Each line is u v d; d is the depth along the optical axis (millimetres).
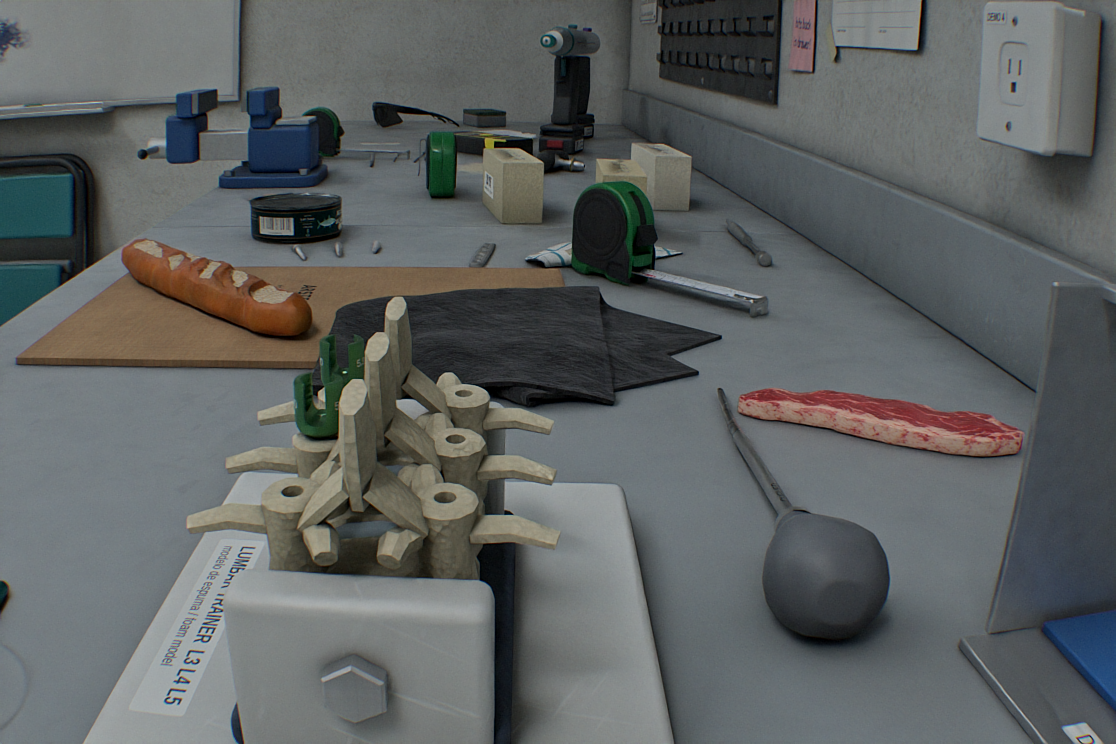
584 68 1855
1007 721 263
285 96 2214
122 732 226
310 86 2212
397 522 221
